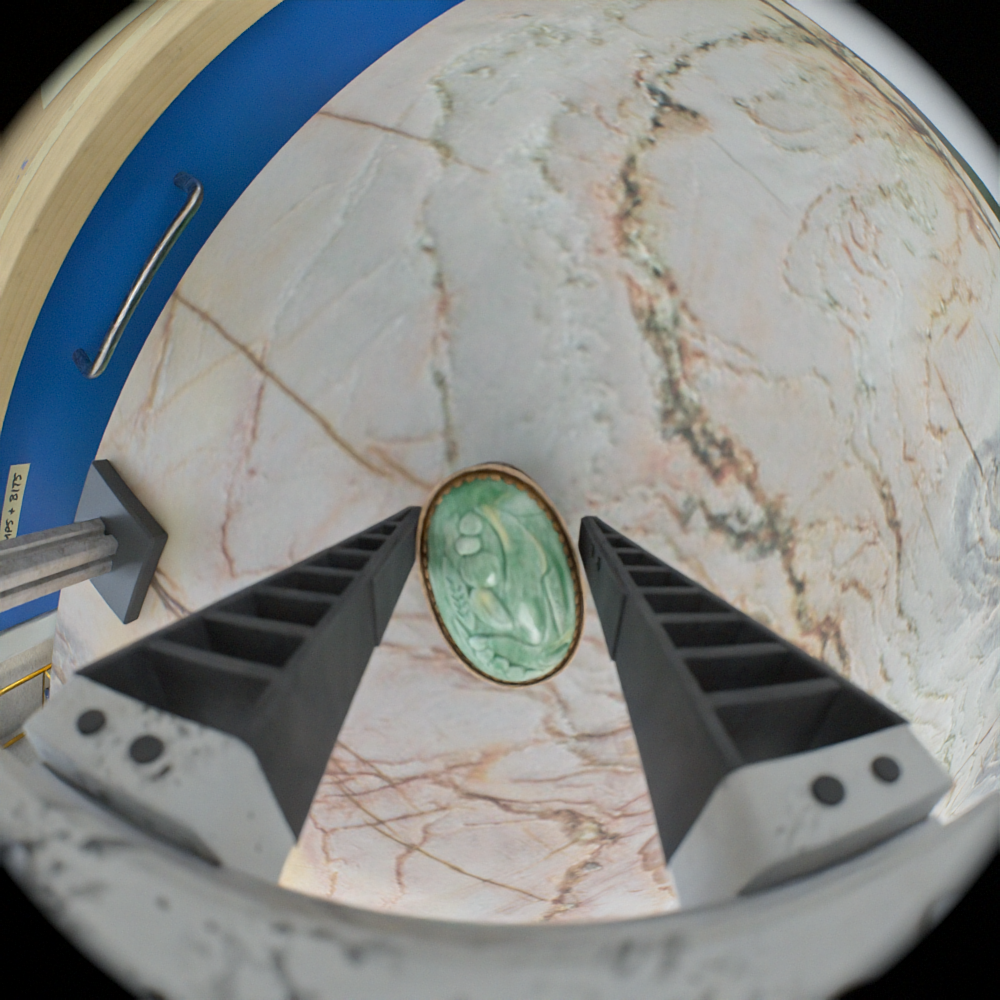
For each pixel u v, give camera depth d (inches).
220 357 6.02
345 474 6.13
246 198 5.64
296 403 6.04
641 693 2.59
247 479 6.23
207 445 6.21
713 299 5.51
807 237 5.21
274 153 8.38
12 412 5.92
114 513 6.00
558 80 5.10
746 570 5.97
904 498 5.63
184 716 2.02
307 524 6.26
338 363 5.94
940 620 5.83
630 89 5.04
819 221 5.14
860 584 5.87
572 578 4.60
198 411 6.15
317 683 2.19
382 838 7.05
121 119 3.49
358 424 6.03
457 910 7.32
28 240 3.50
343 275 5.77
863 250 5.12
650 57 4.87
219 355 6.01
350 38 6.55
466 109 5.28
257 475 6.21
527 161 5.38
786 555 5.90
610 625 3.44
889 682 6.06
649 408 5.78
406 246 5.67
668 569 3.59
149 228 6.86
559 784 6.61
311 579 3.20
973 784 6.35
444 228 5.60
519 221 5.53
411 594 6.29
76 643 7.09
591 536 4.52
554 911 7.18
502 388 5.86
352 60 7.33
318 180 5.57
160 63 3.16
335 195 5.59
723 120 5.00
